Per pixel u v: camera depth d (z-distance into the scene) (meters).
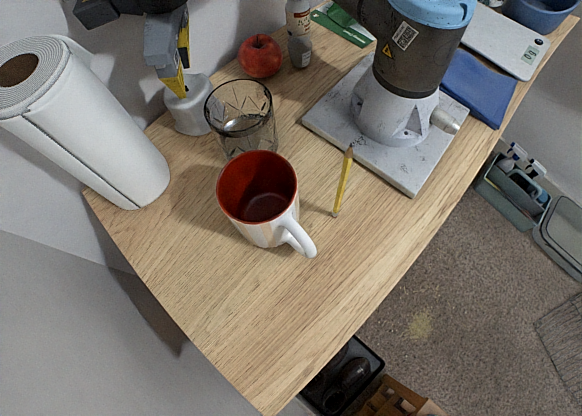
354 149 0.402
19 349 0.248
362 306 0.349
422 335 1.098
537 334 1.051
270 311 0.352
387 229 0.379
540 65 0.474
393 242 0.373
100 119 0.258
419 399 0.679
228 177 0.316
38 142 0.230
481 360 1.041
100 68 0.340
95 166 0.292
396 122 0.362
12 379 0.222
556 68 0.862
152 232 0.393
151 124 0.456
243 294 0.361
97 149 0.273
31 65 0.224
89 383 0.294
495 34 0.481
